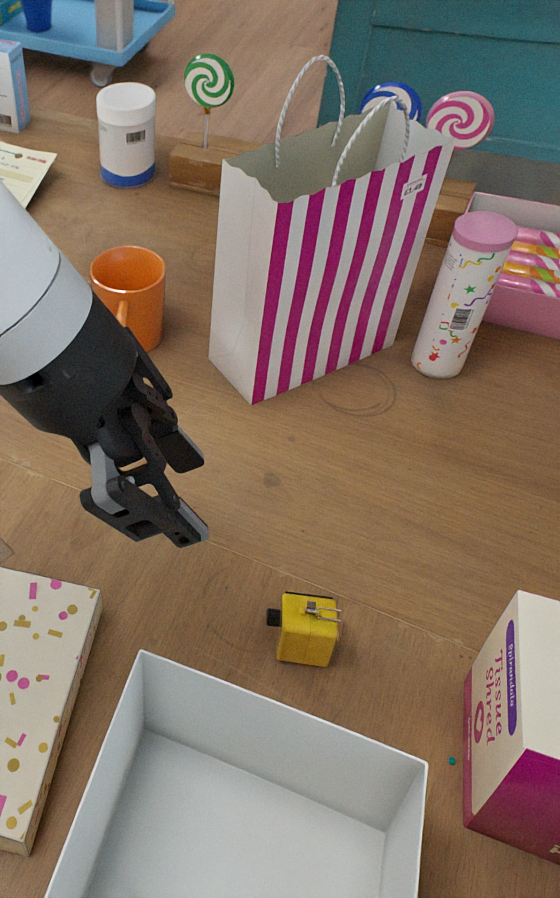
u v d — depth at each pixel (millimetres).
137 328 846
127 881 531
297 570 681
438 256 971
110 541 710
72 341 398
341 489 738
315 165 759
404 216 730
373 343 847
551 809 488
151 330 857
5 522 729
